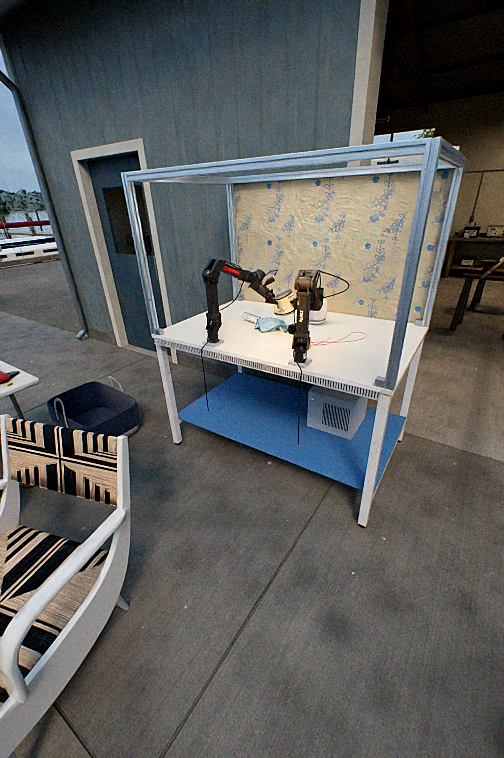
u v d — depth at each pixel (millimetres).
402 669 1316
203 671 1333
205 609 1535
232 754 1130
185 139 2650
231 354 1838
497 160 6507
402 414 2408
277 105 2179
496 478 2171
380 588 1590
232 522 1945
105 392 3017
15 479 1530
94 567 1364
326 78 1969
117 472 1341
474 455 2367
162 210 3077
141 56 2568
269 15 2001
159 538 1869
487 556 1710
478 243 7120
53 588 1042
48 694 1092
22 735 1011
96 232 3770
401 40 5432
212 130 2495
